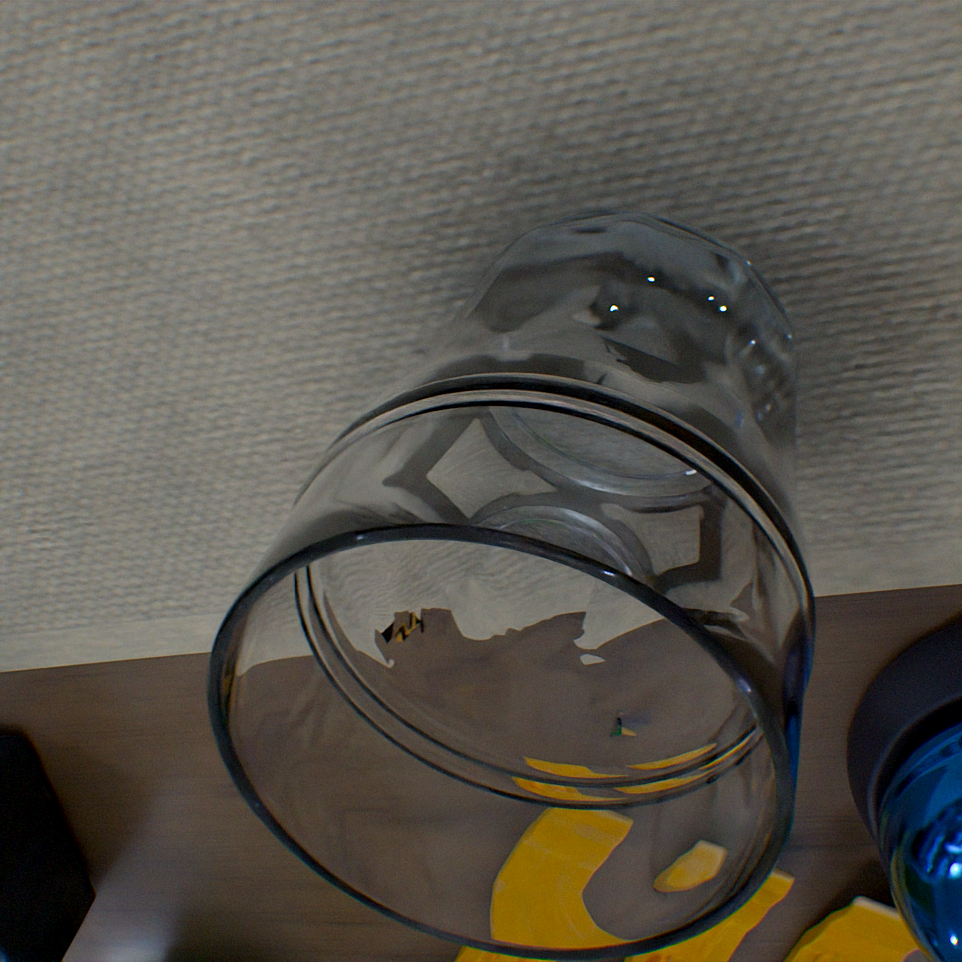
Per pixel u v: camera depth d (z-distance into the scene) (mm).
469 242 309
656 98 284
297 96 301
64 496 372
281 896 436
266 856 428
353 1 288
